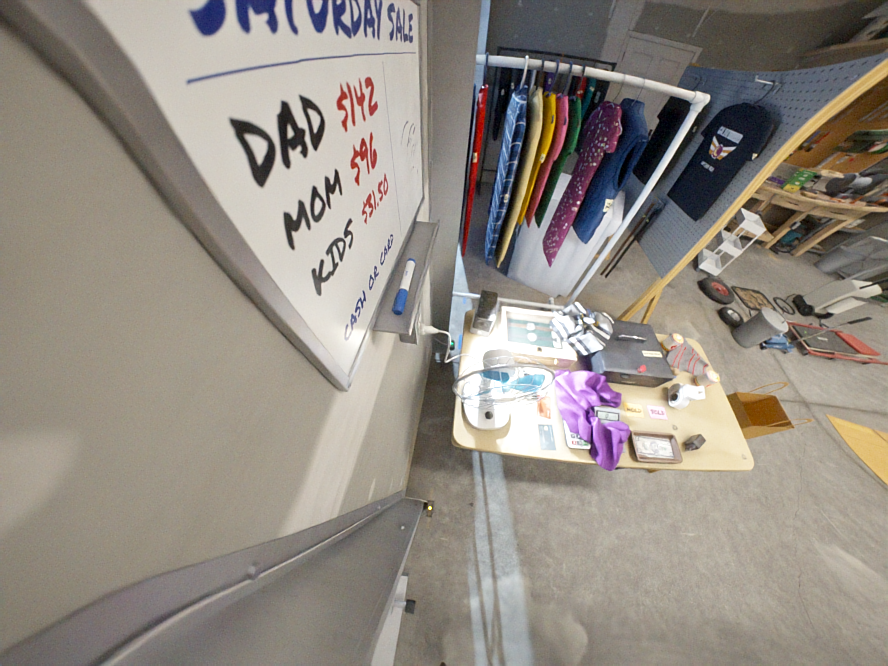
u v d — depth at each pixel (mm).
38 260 54
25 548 57
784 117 729
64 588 64
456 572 1012
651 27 1939
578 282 2298
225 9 83
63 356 62
